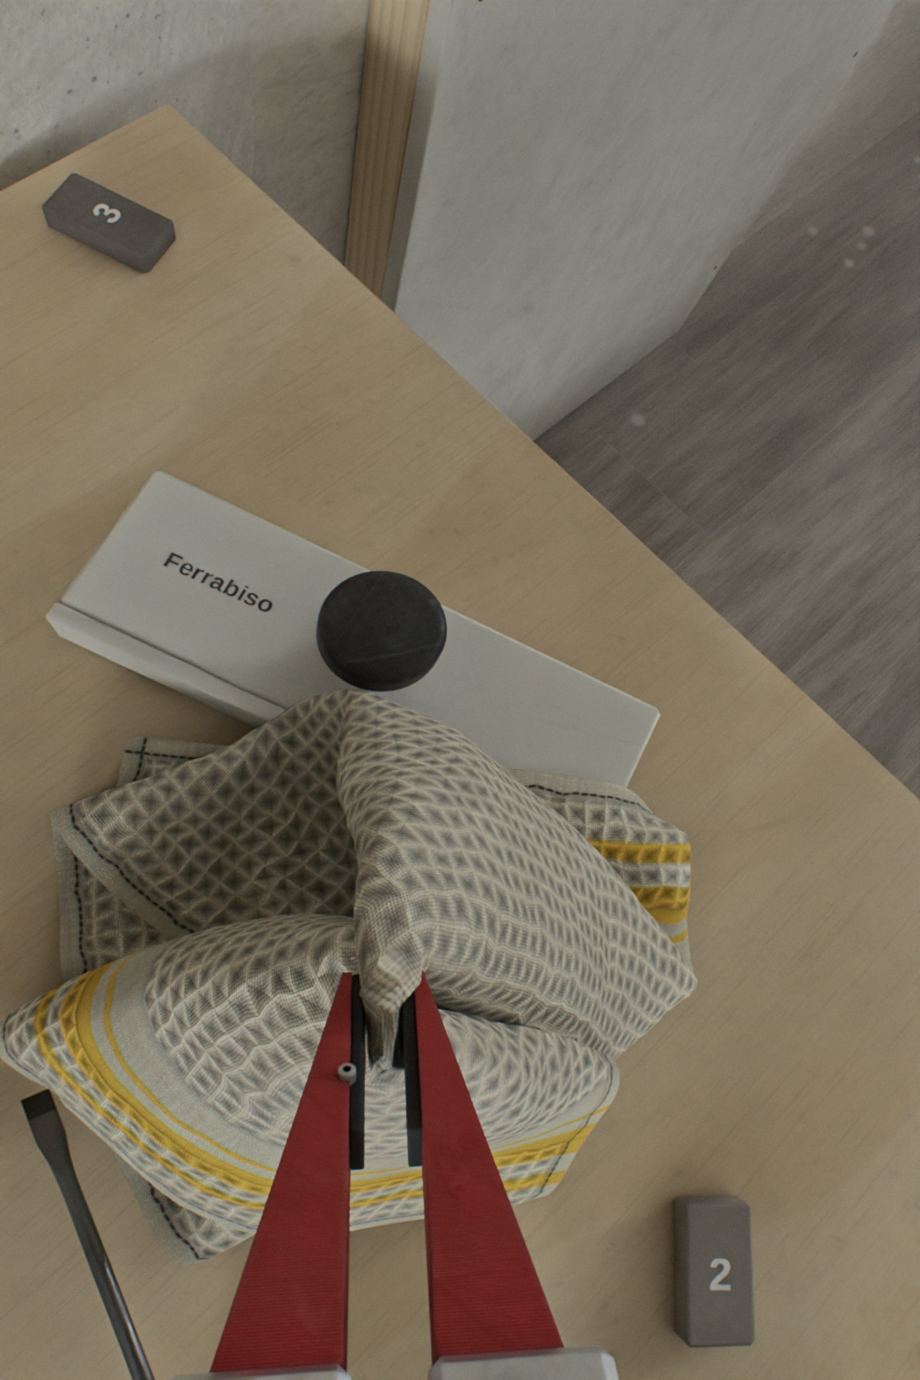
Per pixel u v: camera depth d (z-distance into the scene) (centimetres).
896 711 122.8
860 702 122.3
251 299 37.7
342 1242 12.1
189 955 22.3
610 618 36.7
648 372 130.1
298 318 37.9
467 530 36.7
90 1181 28.9
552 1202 30.9
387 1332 29.2
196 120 44.4
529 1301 11.5
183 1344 28.2
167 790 30.0
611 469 125.1
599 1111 27.8
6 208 37.0
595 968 26.2
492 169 57.6
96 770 32.0
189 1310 28.4
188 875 30.4
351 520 36.0
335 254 62.5
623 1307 30.5
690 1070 32.8
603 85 59.0
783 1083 33.2
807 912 35.0
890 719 122.4
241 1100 20.6
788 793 36.1
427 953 16.9
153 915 29.9
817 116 96.7
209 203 38.6
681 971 31.3
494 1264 11.9
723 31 65.0
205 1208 26.7
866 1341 31.4
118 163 38.3
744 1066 33.1
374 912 16.7
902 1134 33.4
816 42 79.4
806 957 34.5
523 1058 21.0
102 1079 24.5
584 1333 30.1
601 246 82.3
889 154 148.4
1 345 35.5
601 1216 31.1
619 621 36.8
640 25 56.3
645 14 55.6
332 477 36.3
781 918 34.8
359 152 54.6
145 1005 22.7
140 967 24.1
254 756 30.2
